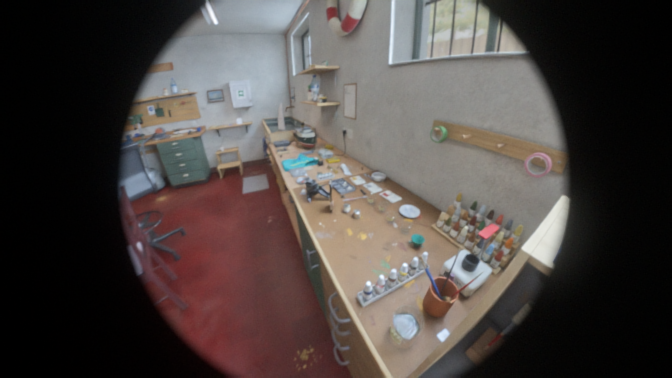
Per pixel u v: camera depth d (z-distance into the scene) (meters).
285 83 3.259
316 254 0.785
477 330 0.370
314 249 0.803
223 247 1.662
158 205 2.266
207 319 1.048
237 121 3.003
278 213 2.186
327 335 1.028
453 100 0.681
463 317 0.414
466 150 0.681
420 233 0.716
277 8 1.882
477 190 0.671
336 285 0.521
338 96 1.592
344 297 0.487
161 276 1.291
